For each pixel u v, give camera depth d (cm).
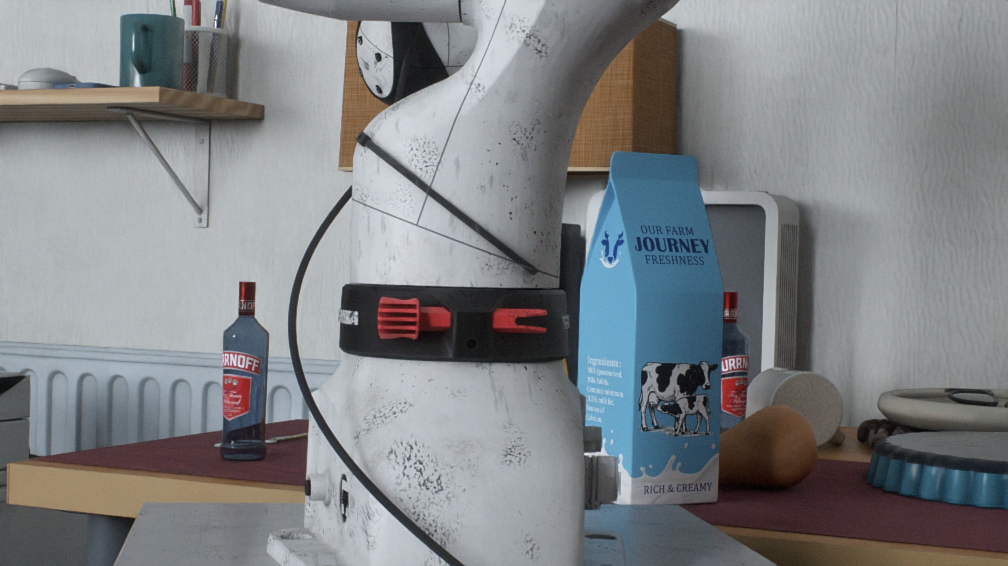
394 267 81.7
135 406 214.3
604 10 82.1
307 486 82.5
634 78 185.6
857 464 151.9
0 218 244.9
